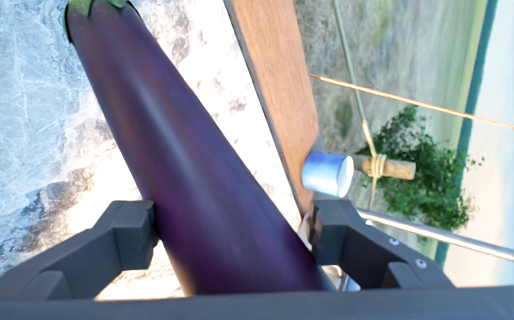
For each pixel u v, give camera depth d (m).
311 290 0.084
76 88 0.227
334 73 2.518
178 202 0.089
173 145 0.094
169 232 0.090
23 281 0.060
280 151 0.509
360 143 3.520
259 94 0.431
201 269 0.084
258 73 0.421
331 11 2.271
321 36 2.199
